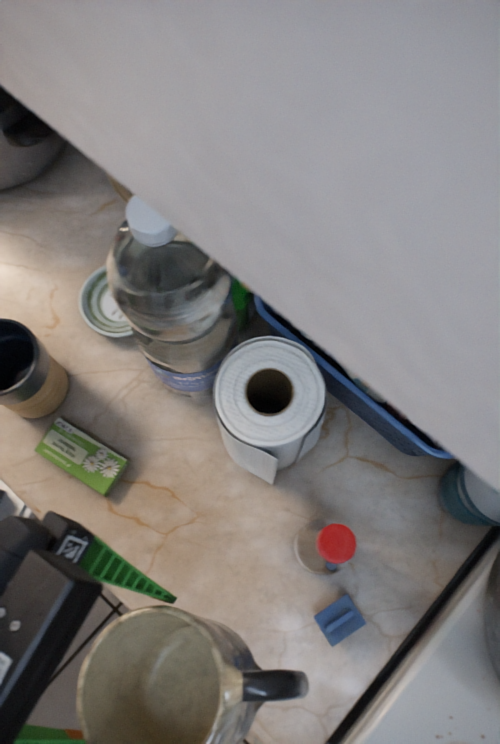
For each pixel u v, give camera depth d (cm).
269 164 14.7
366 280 15.7
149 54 14.8
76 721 142.1
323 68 10.8
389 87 10.1
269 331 77.8
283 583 69.2
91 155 24.0
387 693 63.6
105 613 148.6
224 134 15.2
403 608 68.3
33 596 28.2
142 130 18.6
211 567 69.8
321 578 69.3
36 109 24.5
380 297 15.9
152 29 13.9
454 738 61.0
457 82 9.0
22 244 81.8
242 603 68.7
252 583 69.2
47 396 70.5
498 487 20.1
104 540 70.8
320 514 71.3
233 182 16.9
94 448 72.1
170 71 14.7
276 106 12.7
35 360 64.1
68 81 19.8
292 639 67.5
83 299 77.2
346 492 72.0
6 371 73.9
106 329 76.6
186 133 16.6
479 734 61.1
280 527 70.9
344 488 72.1
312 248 16.5
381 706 62.5
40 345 65.7
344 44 10.0
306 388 57.9
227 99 13.9
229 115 14.3
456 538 70.3
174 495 72.2
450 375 16.4
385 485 72.1
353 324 18.4
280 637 67.6
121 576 39.3
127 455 73.6
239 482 72.5
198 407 75.1
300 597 68.8
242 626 68.0
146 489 72.4
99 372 76.6
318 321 20.2
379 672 66.5
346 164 12.5
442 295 13.7
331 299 18.2
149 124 17.9
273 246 18.2
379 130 11.0
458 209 11.1
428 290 14.0
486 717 61.5
